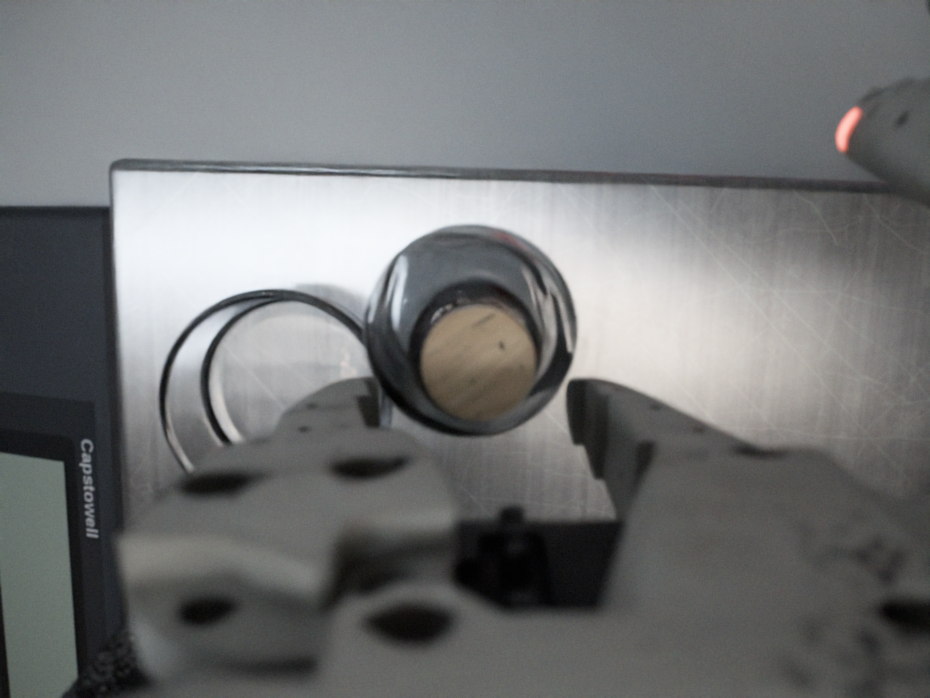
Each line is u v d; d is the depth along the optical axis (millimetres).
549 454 202
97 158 260
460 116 261
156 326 194
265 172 190
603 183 192
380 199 191
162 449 199
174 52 255
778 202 194
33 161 259
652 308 197
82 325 213
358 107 260
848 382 202
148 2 252
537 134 263
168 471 200
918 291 199
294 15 254
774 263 196
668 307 197
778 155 266
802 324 199
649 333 198
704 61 260
